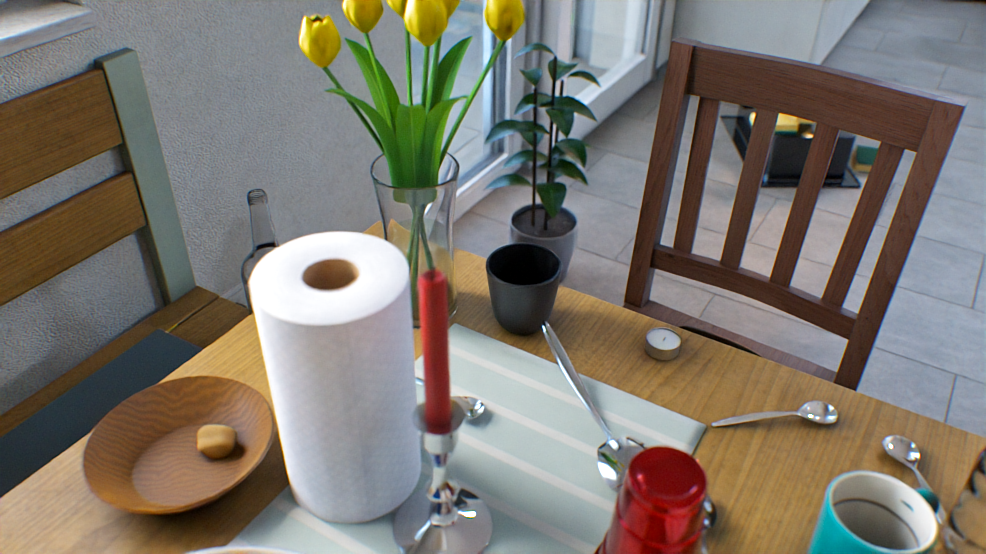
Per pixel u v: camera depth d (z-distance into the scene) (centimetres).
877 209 120.4
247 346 93.8
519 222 225.7
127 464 78.7
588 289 227.5
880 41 381.3
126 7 124.7
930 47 375.3
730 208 262.5
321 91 168.0
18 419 124.0
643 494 61.1
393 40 183.2
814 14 310.3
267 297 63.3
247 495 77.0
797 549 72.9
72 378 131.2
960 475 79.8
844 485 67.8
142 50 129.4
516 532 73.8
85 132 122.4
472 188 258.8
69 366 136.5
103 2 121.3
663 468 63.2
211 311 145.0
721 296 225.7
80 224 126.5
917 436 83.8
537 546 72.6
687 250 140.4
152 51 131.0
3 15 114.6
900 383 198.7
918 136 112.3
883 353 207.3
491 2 74.6
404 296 65.0
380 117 80.7
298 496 75.2
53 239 123.4
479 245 244.3
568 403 86.7
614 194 268.8
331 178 179.7
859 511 70.0
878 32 390.4
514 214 227.9
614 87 308.5
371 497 73.0
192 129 142.7
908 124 112.4
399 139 82.6
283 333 62.2
